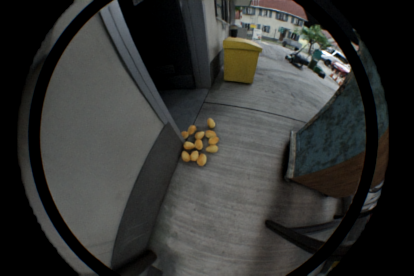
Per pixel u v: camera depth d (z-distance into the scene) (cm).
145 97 33.2
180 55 88.3
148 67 109.6
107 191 21.6
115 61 17.4
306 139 43.2
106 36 10.9
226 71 116.2
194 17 52.2
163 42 75.8
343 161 13.5
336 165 16.7
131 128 30.6
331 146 22.1
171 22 55.4
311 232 17.6
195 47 80.6
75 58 6.8
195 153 69.6
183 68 103.2
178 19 52.5
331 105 24.7
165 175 58.2
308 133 42.6
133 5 32.3
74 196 10.2
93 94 15.1
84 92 12.6
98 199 17.7
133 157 33.4
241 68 105.3
